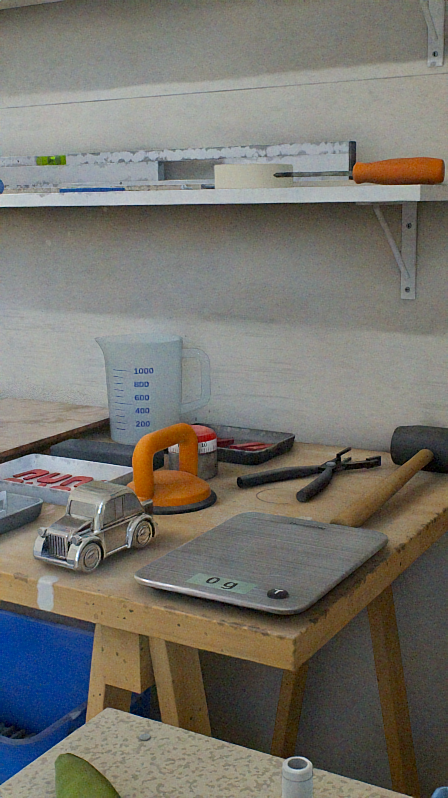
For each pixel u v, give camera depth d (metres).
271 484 1.229
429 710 1.428
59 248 1.618
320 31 1.331
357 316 1.376
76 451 1.319
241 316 1.469
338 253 1.374
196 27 1.423
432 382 1.339
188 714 0.932
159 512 1.115
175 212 1.495
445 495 1.172
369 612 1.341
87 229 1.583
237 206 1.440
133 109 1.500
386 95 1.301
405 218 1.313
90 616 0.902
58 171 1.536
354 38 1.309
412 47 1.273
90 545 0.937
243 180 1.220
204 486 1.158
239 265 1.456
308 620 0.829
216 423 1.524
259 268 1.440
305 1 1.334
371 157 1.326
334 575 0.879
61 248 1.616
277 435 1.412
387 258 1.340
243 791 0.624
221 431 1.457
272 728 1.573
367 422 1.397
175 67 1.451
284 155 1.341
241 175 1.219
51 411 1.546
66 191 1.386
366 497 1.083
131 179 1.471
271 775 0.641
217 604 0.865
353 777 1.513
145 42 1.469
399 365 1.358
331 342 1.403
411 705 1.441
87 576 0.934
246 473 1.280
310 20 1.335
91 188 1.362
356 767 1.507
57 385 1.671
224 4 1.394
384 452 1.376
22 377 1.707
